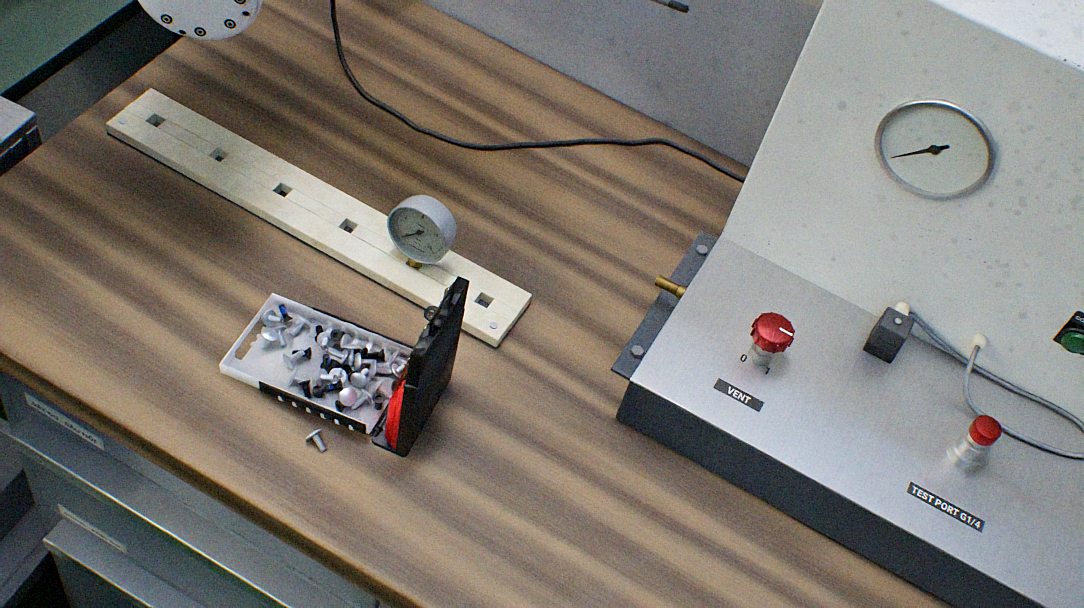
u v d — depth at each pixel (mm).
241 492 997
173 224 1156
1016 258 1032
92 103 1922
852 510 1025
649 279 1222
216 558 1202
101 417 1027
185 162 1186
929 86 963
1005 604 1010
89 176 1174
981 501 1040
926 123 987
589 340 1160
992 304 1077
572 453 1078
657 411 1065
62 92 1943
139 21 1722
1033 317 1064
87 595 1622
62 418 1230
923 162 1013
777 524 1071
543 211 1254
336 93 1306
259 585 1193
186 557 1332
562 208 1261
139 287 1104
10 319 1059
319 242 1156
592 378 1133
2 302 1068
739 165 1351
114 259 1119
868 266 1117
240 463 1013
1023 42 901
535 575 998
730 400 1058
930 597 1053
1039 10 928
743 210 1145
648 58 1326
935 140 993
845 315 1145
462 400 1092
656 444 1100
